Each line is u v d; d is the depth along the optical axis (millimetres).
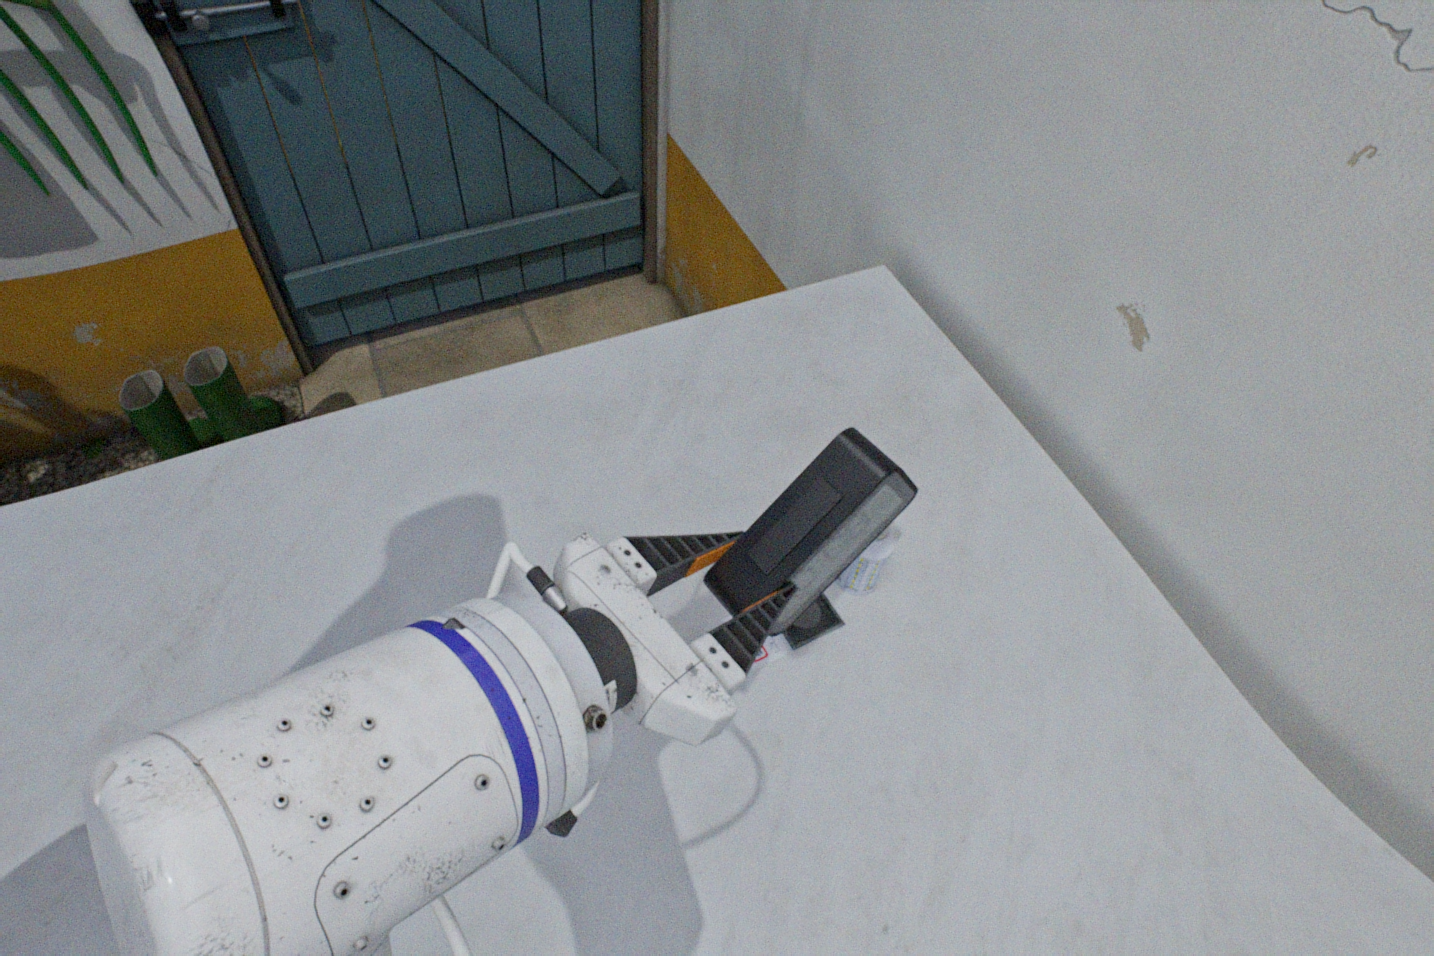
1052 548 936
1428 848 774
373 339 2159
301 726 269
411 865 272
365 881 259
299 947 244
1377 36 614
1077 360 971
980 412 1058
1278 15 654
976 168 1029
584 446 1006
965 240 1093
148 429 1552
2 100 1390
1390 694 737
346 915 255
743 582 476
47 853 713
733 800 759
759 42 1428
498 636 325
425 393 1051
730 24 1504
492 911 695
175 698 797
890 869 725
